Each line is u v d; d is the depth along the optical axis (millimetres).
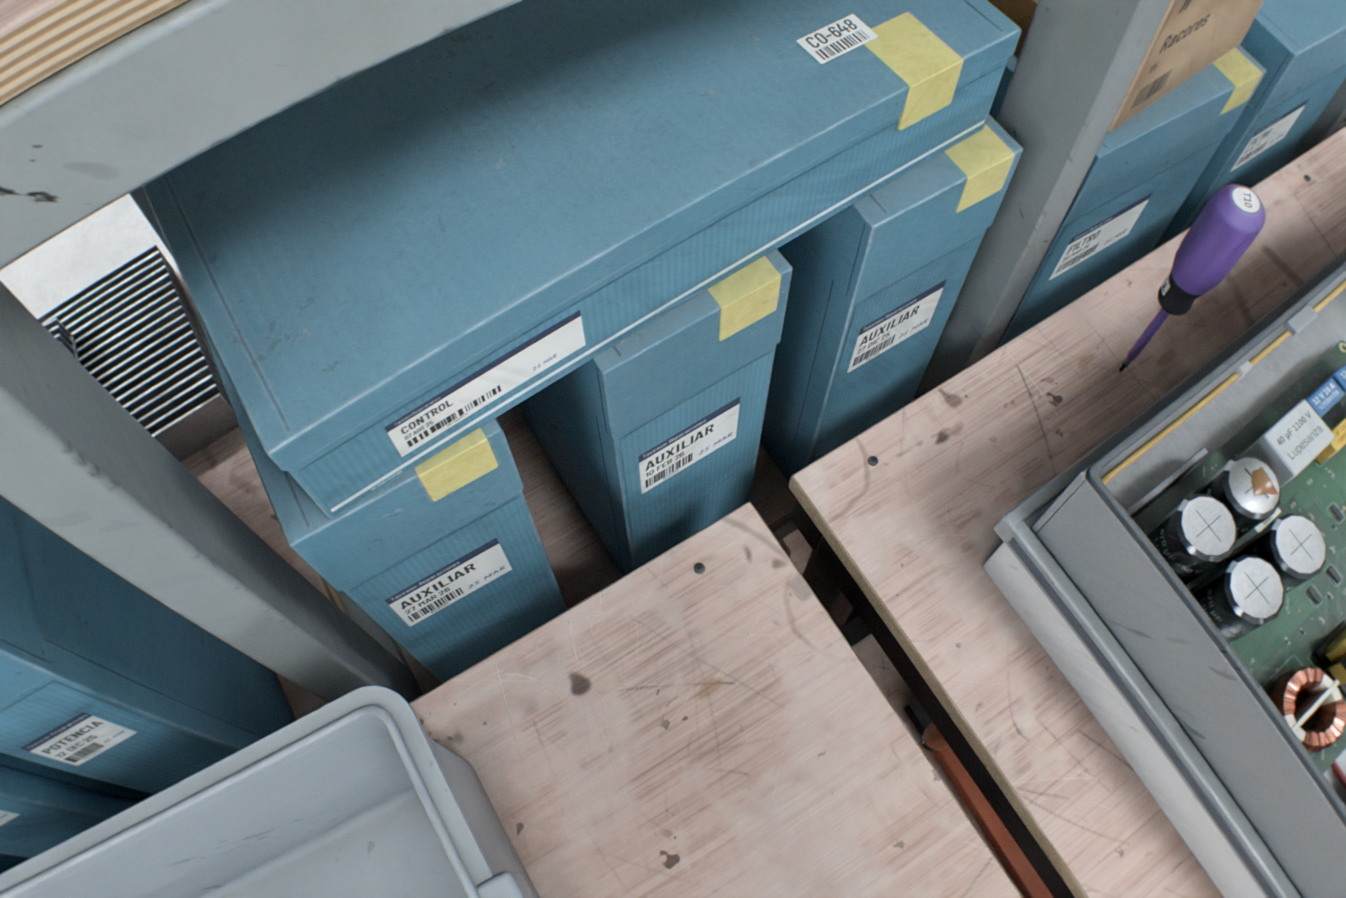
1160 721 456
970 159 505
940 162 504
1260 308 658
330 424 361
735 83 427
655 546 702
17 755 414
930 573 575
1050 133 535
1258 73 627
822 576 751
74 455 273
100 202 212
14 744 403
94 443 294
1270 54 661
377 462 404
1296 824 398
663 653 556
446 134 415
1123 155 606
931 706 589
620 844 511
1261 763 406
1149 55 532
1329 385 495
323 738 372
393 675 665
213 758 556
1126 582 445
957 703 542
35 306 1614
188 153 218
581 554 791
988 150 508
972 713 540
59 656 392
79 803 510
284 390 361
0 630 346
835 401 671
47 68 179
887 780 525
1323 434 469
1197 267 506
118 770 492
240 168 409
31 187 196
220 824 396
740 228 439
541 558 594
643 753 532
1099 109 497
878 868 504
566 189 401
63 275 1642
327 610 558
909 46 438
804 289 599
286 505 422
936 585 572
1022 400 625
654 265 419
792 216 460
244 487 815
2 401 237
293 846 495
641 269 415
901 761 529
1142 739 499
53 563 434
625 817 517
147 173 215
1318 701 425
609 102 422
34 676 367
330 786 434
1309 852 397
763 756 531
